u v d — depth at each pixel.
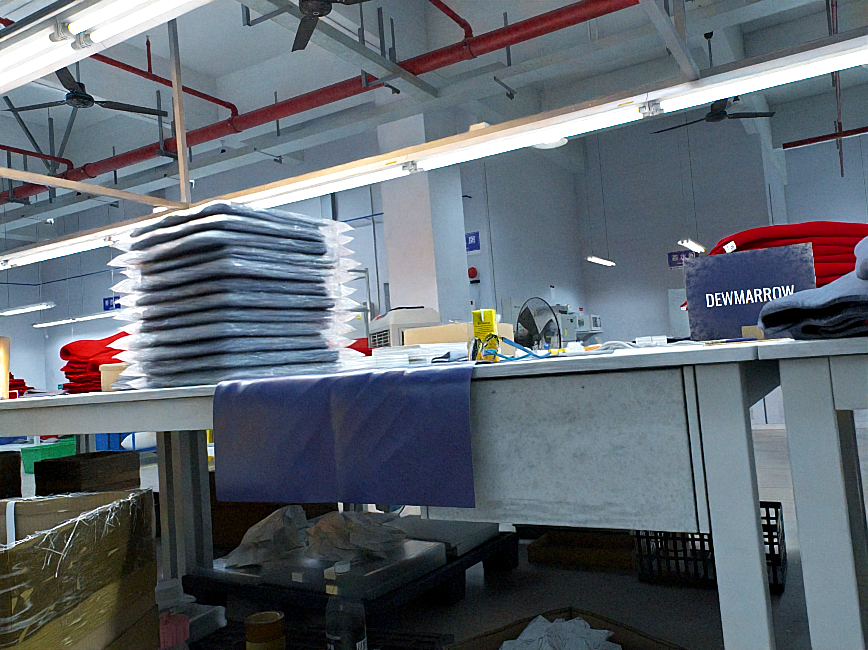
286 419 1.130
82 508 1.311
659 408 0.879
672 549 2.832
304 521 2.926
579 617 1.511
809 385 0.798
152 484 6.663
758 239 2.235
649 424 0.885
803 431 0.801
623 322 12.121
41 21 2.065
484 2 7.391
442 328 2.673
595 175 12.396
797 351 0.788
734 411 0.836
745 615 0.829
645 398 0.887
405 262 7.633
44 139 10.525
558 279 11.382
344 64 8.291
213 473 3.920
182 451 2.947
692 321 1.806
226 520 3.863
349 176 3.885
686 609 2.465
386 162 3.749
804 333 0.819
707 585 2.678
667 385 0.874
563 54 6.507
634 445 0.894
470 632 2.402
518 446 0.972
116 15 2.041
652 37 6.173
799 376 0.803
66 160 9.422
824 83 11.357
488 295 9.186
